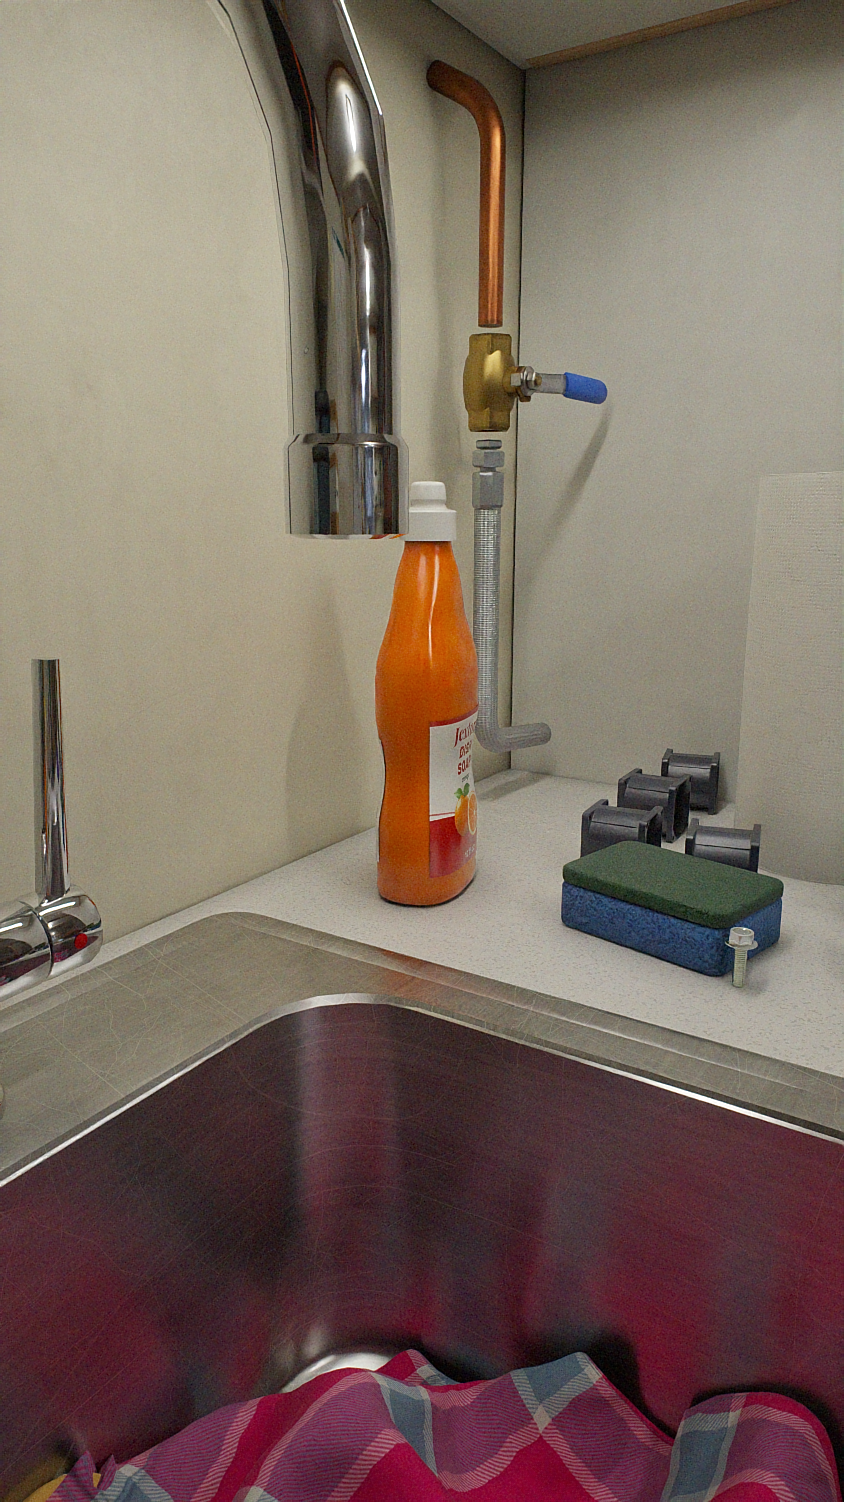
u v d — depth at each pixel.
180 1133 0.396
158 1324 0.392
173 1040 0.413
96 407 0.468
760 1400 0.372
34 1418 0.347
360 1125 0.460
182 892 0.553
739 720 0.743
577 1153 0.410
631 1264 0.403
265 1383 0.448
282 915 0.546
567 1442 0.396
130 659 0.503
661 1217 0.393
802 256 0.662
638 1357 0.407
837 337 0.661
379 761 0.696
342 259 0.189
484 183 0.635
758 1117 0.367
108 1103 0.370
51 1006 0.441
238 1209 0.426
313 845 0.646
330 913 0.548
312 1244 0.461
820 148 0.645
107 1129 0.365
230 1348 0.428
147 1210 0.384
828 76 0.636
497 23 0.658
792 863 0.600
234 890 0.581
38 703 0.375
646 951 0.497
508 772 0.841
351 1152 0.462
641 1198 0.397
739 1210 0.376
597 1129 0.403
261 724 0.590
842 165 0.641
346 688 0.654
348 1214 0.465
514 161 0.744
